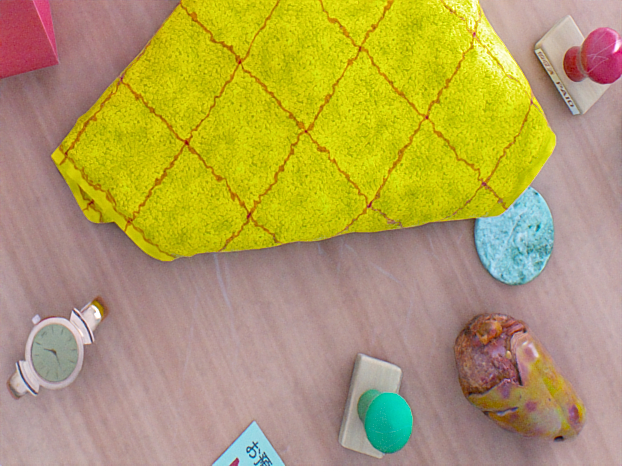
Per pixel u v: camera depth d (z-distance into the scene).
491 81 0.564
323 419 0.585
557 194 0.601
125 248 0.597
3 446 0.582
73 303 0.593
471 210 0.575
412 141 0.561
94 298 0.582
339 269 0.596
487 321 0.564
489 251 0.591
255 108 0.572
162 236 0.574
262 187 0.566
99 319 0.560
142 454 0.582
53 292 0.593
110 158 0.583
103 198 0.581
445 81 0.562
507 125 0.565
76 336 0.550
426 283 0.595
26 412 0.585
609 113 0.607
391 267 0.596
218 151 0.574
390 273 0.595
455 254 0.597
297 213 0.564
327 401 0.586
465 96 0.562
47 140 0.604
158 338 0.590
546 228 0.593
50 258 0.596
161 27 0.587
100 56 0.610
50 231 0.598
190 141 0.577
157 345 0.590
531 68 0.610
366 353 0.590
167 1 0.615
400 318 0.592
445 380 0.588
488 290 0.594
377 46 0.565
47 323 0.551
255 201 0.566
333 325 0.592
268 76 0.571
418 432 0.584
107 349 0.590
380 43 0.565
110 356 0.589
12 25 0.508
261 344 0.590
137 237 0.577
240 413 0.585
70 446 0.583
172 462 0.582
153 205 0.576
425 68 0.563
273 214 0.565
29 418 0.584
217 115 0.575
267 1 0.573
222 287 0.594
